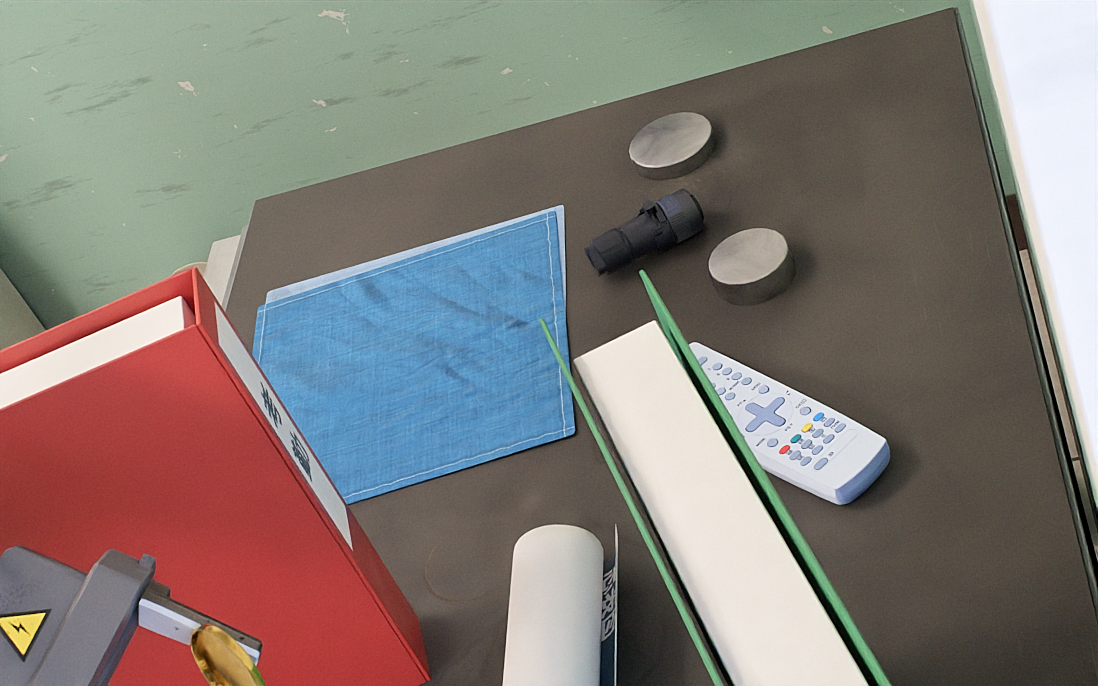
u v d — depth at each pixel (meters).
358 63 2.323
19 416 0.948
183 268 2.491
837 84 1.446
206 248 2.539
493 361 1.337
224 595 1.051
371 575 1.085
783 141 1.415
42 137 2.424
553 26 2.272
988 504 1.076
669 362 0.801
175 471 0.991
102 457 0.975
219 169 2.446
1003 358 1.160
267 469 1.004
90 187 2.477
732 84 1.498
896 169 1.340
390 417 1.332
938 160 1.330
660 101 1.518
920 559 1.064
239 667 0.837
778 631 0.669
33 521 0.991
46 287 2.601
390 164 1.596
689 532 0.722
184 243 2.535
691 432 0.763
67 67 2.348
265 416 0.990
